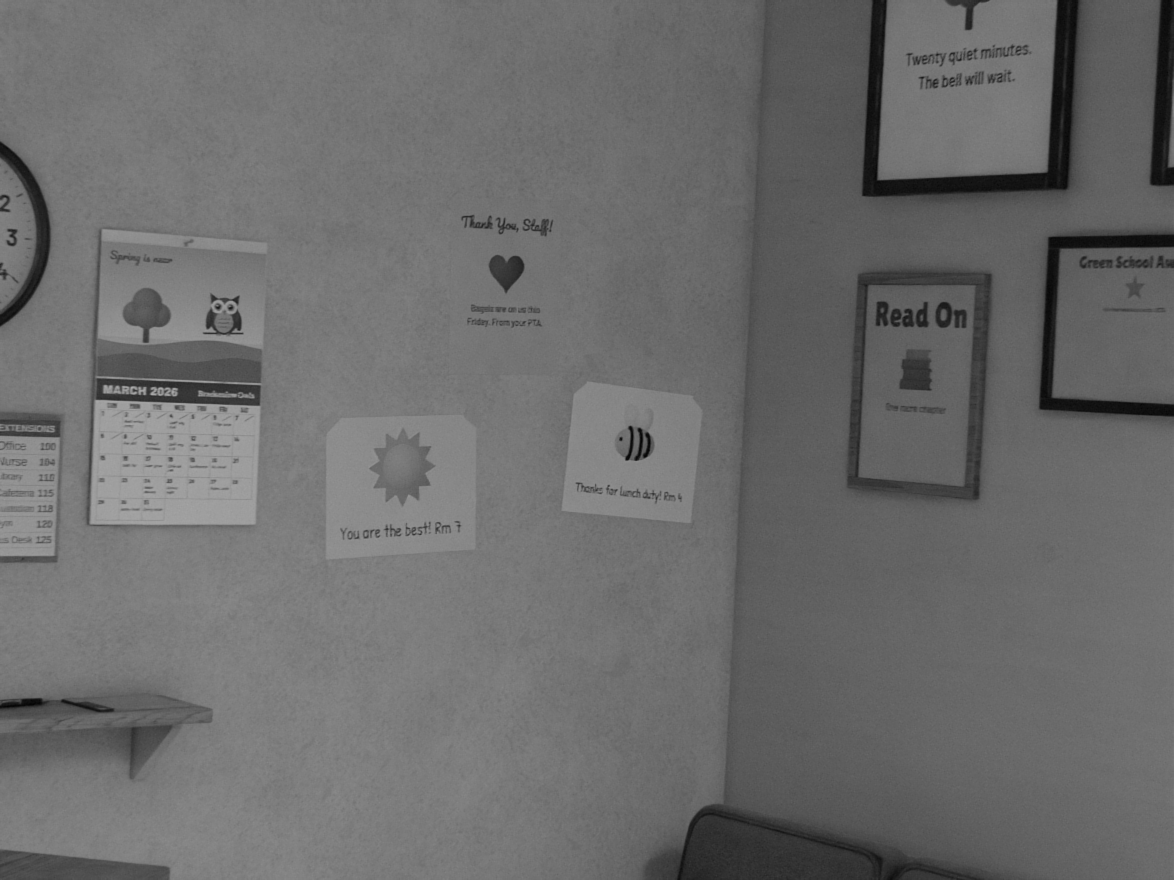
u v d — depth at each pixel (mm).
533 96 3977
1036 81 3752
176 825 3648
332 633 3796
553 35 3995
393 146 3818
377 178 3803
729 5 4219
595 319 4077
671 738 4224
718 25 4207
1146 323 3588
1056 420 3729
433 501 3897
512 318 3973
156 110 3568
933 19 3926
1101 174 3672
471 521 3944
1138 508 3602
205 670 3664
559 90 4008
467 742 3963
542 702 4051
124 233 3539
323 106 3738
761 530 4244
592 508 4093
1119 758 3619
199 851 3674
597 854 4138
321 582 3779
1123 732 3614
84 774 3552
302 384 3740
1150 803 3573
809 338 4161
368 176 3793
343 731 3817
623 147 4095
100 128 3515
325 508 3777
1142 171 3611
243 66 3651
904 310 3974
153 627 3607
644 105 4117
